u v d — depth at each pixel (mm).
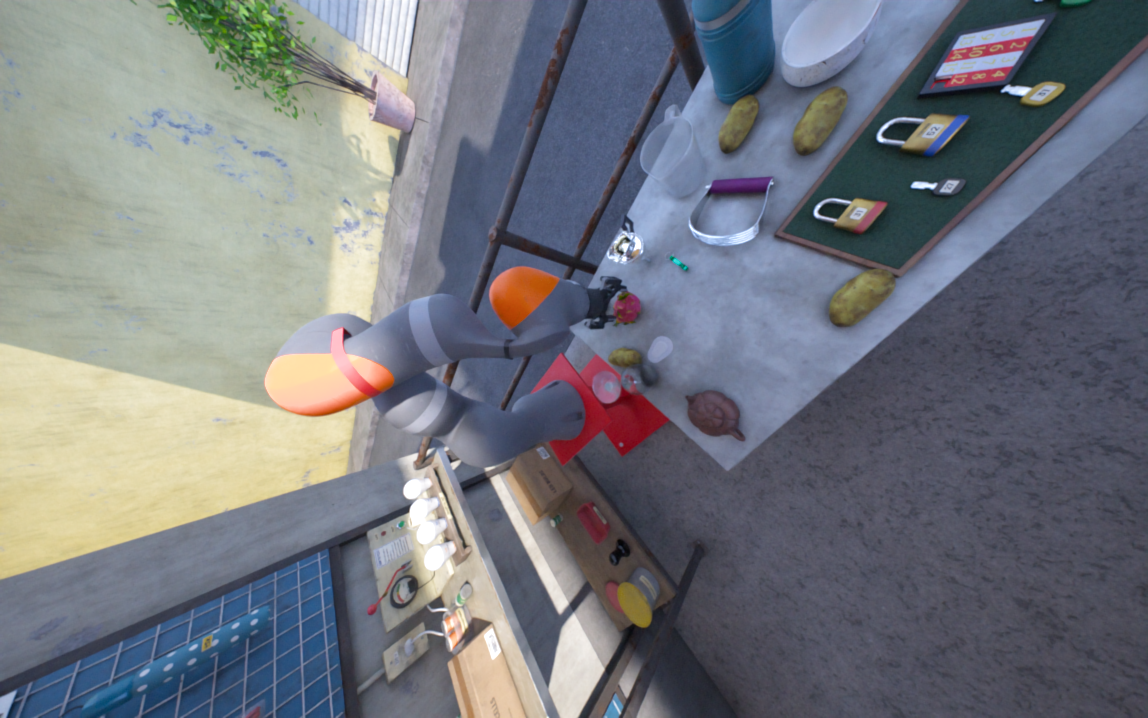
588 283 1546
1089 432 588
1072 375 600
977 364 682
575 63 1601
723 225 595
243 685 643
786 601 945
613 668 985
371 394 436
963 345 696
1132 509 559
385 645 813
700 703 1031
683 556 1188
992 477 669
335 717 661
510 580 1089
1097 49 316
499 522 1257
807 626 908
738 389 578
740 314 574
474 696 589
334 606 811
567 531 1251
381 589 850
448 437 697
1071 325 600
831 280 479
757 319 554
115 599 685
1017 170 357
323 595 812
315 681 689
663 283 690
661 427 1252
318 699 670
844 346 469
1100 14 314
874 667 805
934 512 729
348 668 732
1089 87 319
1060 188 338
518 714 592
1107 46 312
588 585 1202
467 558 782
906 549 762
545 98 639
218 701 615
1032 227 631
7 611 616
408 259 3548
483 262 823
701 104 624
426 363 458
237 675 650
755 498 1005
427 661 824
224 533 857
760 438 552
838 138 472
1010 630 654
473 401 753
